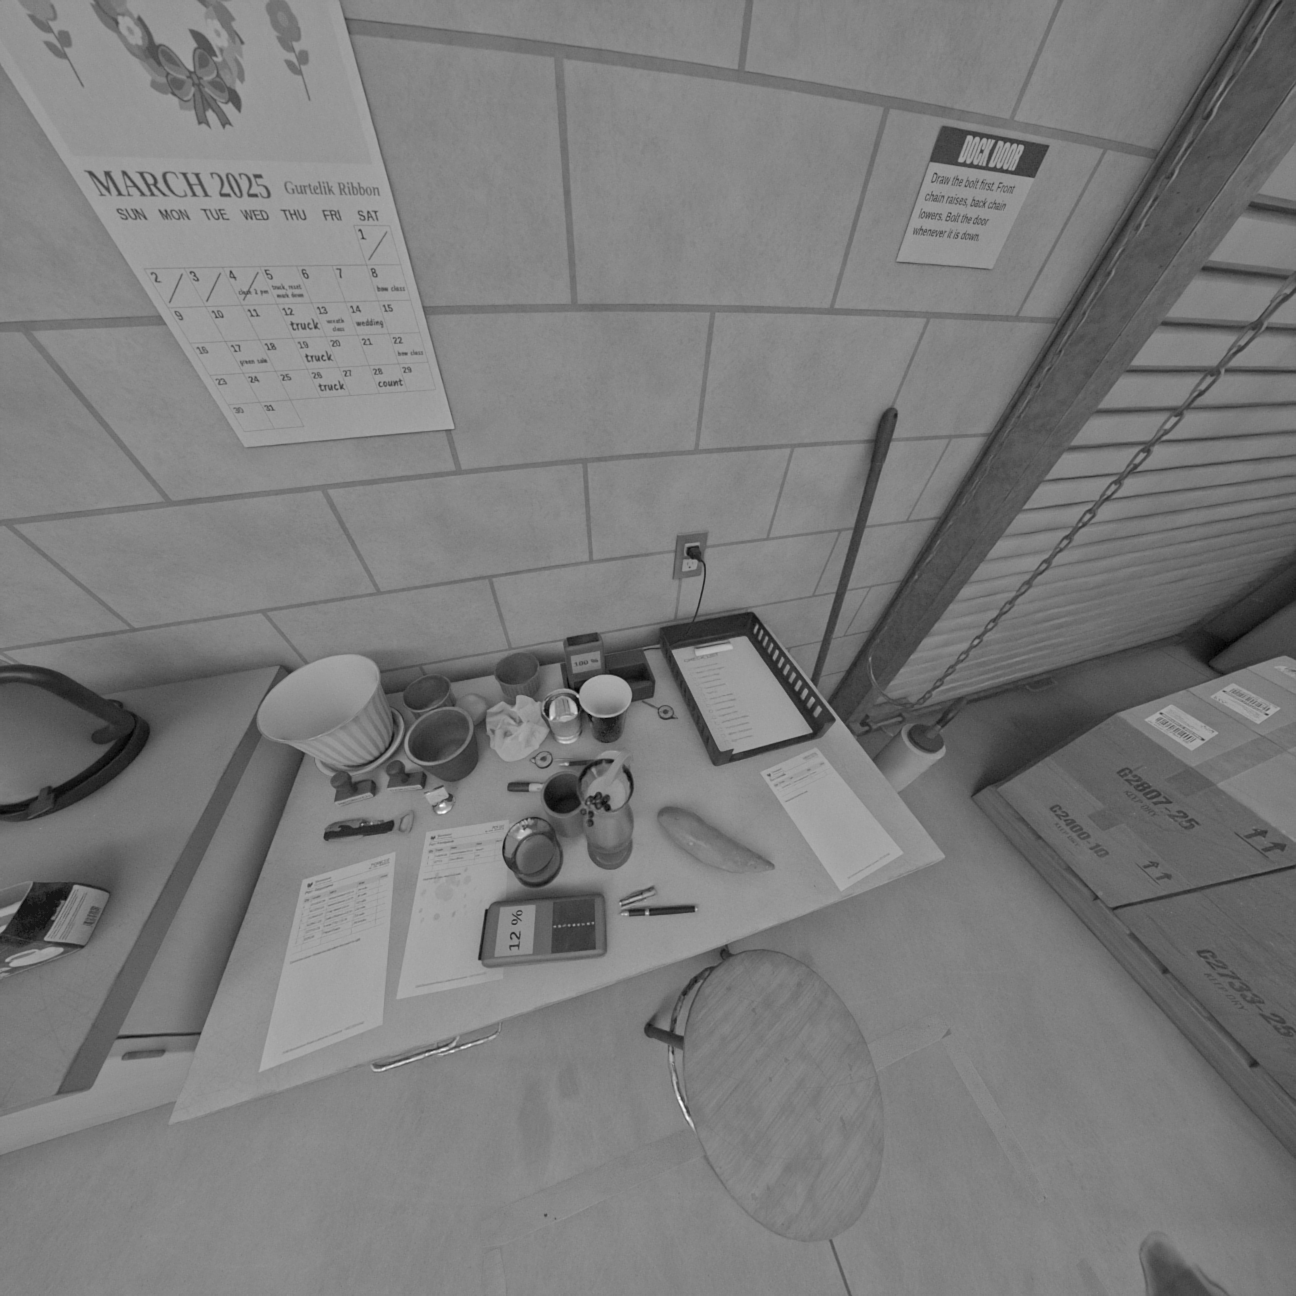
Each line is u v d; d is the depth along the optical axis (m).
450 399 0.519
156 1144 0.803
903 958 1.065
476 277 0.442
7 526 0.476
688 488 0.710
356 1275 0.694
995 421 0.782
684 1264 0.708
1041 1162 0.791
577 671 0.739
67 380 0.405
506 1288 0.688
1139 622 1.697
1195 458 0.942
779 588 0.966
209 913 0.511
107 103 0.302
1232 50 0.456
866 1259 0.710
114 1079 0.460
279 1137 0.817
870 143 0.444
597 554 0.758
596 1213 0.752
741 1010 0.644
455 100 0.351
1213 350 0.712
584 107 0.374
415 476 0.574
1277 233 0.578
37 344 0.382
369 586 0.675
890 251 0.527
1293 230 0.581
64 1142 0.799
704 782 0.694
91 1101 0.537
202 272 0.380
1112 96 0.465
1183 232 0.522
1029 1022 0.959
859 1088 0.573
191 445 0.475
